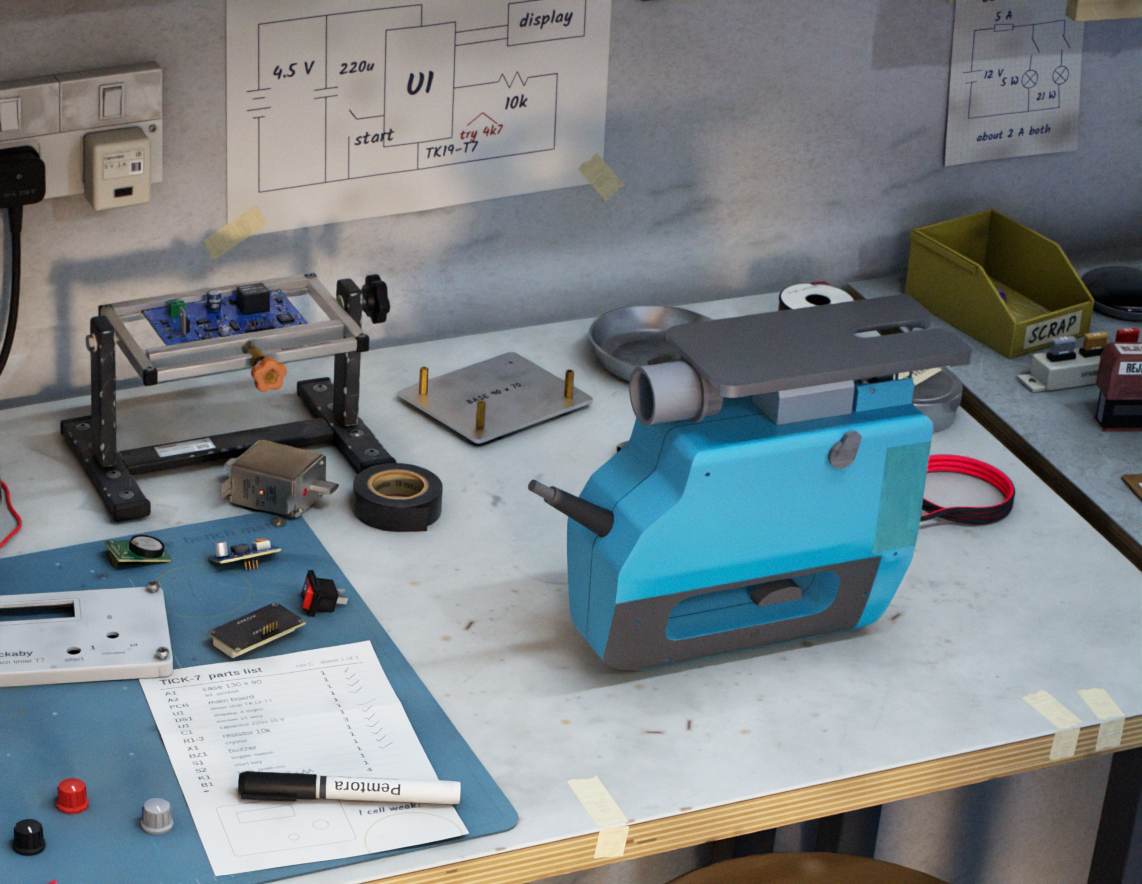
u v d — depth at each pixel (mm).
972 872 2838
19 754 1787
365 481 2026
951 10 2265
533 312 2284
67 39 2004
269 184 2130
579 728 1836
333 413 2109
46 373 2151
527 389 2165
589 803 1774
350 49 2091
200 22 2035
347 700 1844
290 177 2133
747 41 2213
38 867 1700
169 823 1732
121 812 1745
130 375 2180
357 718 1829
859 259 2372
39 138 2022
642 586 1813
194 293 2041
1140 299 2324
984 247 2361
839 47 2247
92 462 2045
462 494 2056
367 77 2109
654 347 2241
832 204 2331
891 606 1965
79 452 2059
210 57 2054
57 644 1864
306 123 2112
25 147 2017
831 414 1819
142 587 1919
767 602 1900
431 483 2027
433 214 2199
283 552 1982
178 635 1897
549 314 2290
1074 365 2219
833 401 1813
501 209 2219
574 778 1794
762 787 1795
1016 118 2343
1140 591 1998
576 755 1813
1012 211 2402
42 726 1811
